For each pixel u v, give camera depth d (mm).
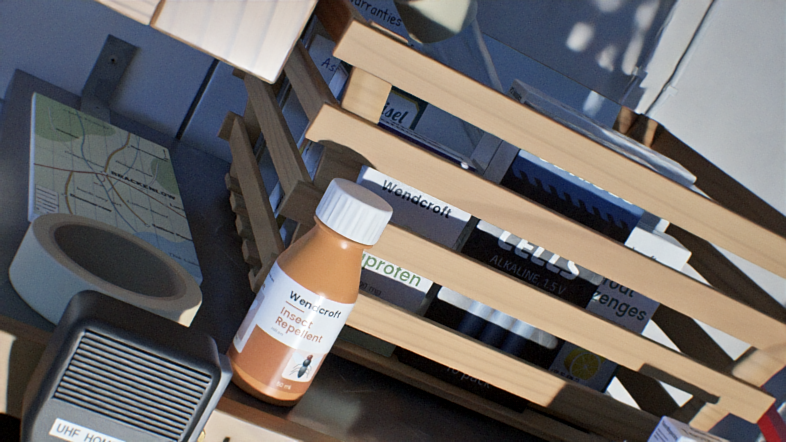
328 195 561
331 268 560
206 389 492
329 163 596
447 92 578
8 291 545
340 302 565
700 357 747
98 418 487
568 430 718
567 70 970
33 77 861
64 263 538
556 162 603
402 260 622
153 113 908
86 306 482
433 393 675
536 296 641
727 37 988
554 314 648
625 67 979
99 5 873
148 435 494
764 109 1018
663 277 643
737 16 984
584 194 663
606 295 726
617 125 926
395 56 566
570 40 961
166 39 891
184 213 744
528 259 671
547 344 690
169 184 780
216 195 827
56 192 668
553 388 672
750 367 686
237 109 920
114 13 877
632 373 789
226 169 896
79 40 879
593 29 962
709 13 971
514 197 610
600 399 679
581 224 625
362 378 663
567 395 676
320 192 598
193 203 787
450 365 658
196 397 491
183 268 604
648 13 967
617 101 988
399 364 676
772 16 990
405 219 648
